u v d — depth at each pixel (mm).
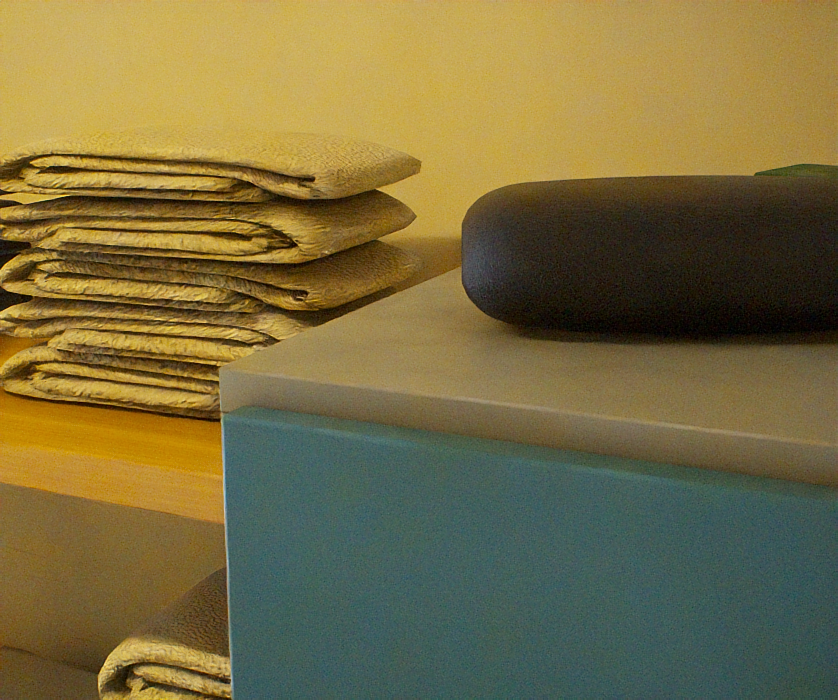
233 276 683
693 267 375
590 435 315
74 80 972
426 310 432
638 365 359
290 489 339
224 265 683
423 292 462
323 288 667
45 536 1070
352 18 863
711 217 378
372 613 335
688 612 297
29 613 1095
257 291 679
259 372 354
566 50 804
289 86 893
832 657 284
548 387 337
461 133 844
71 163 691
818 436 295
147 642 736
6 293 912
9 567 1095
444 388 336
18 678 984
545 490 307
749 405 320
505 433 324
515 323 392
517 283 381
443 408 331
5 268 732
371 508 329
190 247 670
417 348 379
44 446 647
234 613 354
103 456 631
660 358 367
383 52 858
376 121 869
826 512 279
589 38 796
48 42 976
